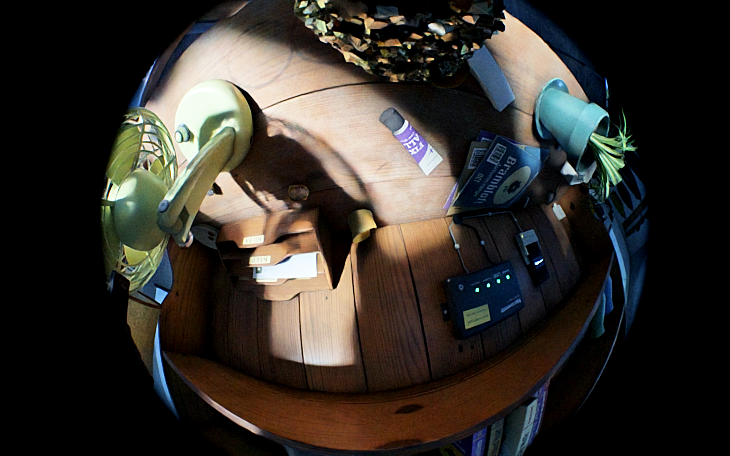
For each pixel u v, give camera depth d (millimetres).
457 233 370
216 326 236
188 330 151
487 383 117
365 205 315
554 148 183
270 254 268
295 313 283
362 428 83
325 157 207
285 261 288
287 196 257
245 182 205
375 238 374
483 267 316
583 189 242
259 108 119
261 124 138
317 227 263
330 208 306
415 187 288
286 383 190
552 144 175
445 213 381
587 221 240
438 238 365
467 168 246
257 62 69
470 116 164
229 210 246
